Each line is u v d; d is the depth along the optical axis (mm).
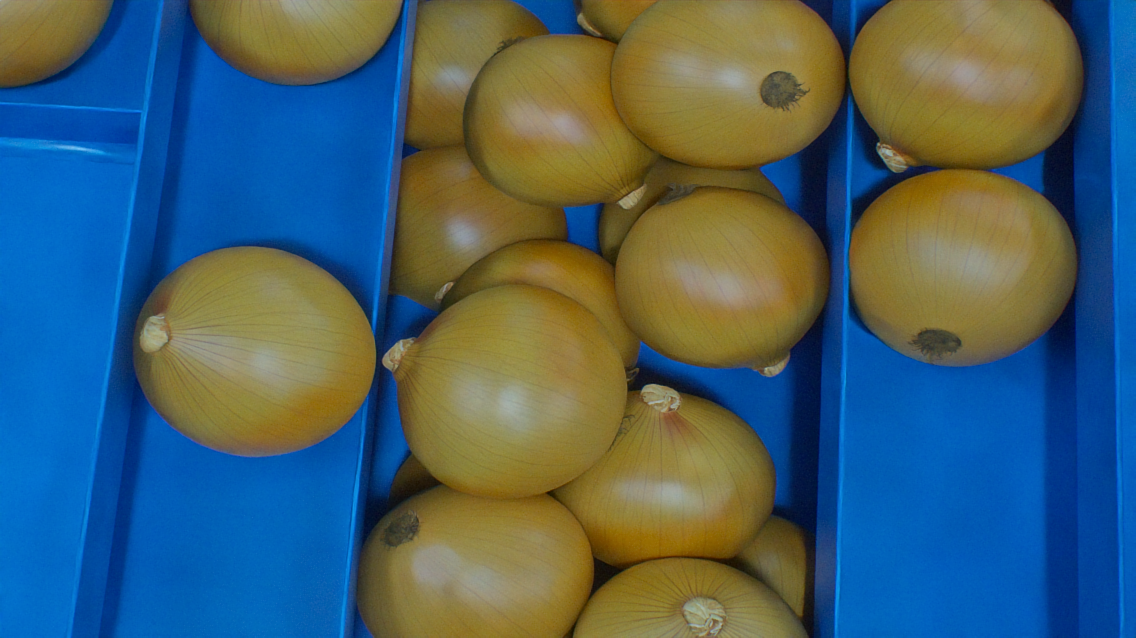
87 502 615
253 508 709
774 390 834
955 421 723
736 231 701
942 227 663
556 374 656
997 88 664
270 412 631
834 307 709
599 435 669
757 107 689
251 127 754
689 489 690
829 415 701
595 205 859
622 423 692
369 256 739
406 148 865
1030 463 718
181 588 700
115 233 688
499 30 806
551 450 658
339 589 701
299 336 631
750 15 693
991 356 683
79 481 661
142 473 713
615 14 755
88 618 627
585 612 685
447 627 669
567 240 815
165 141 693
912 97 672
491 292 682
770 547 740
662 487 690
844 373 683
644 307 710
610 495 695
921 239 665
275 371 627
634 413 708
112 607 698
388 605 677
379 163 750
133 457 714
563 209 811
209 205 744
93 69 707
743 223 704
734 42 687
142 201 660
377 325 692
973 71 663
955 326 667
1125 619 609
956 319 665
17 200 692
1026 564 707
